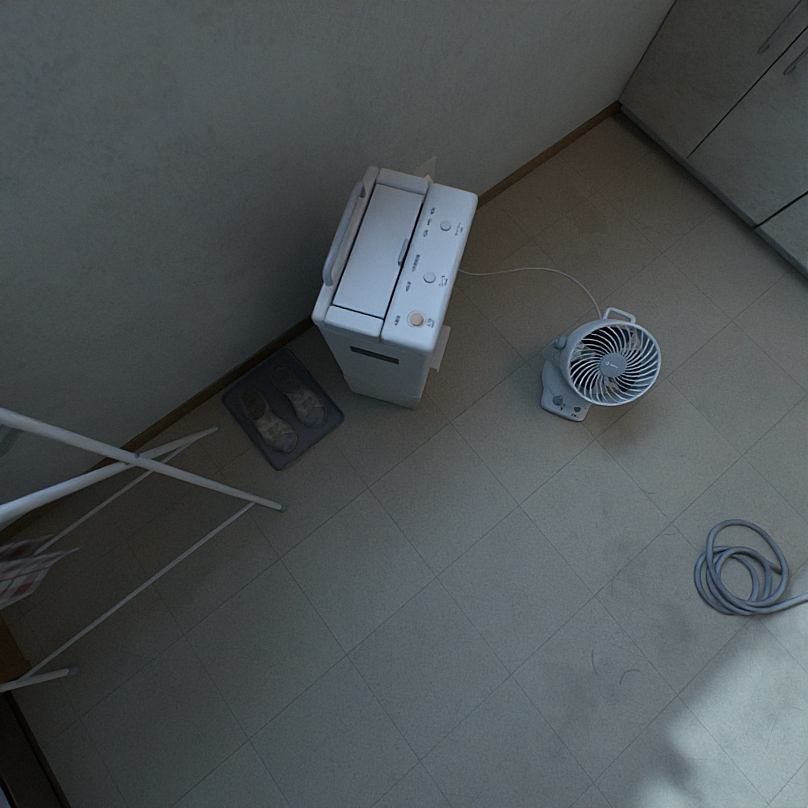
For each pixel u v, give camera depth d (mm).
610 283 1217
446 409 1124
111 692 960
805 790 932
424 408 1124
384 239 617
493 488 1077
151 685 964
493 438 1107
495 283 1213
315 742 942
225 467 1081
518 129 1039
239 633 991
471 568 1031
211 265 718
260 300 907
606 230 1258
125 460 574
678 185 1299
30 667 966
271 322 1018
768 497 1080
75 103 408
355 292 596
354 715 955
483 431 1111
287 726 948
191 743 938
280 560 1030
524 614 1009
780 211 1142
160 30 405
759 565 1041
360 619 1002
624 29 980
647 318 1193
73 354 677
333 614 1003
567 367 925
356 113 653
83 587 1011
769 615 1015
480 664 982
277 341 1109
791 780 936
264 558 1031
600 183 1297
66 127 419
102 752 932
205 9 415
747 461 1101
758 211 1173
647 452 1103
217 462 1084
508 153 1111
